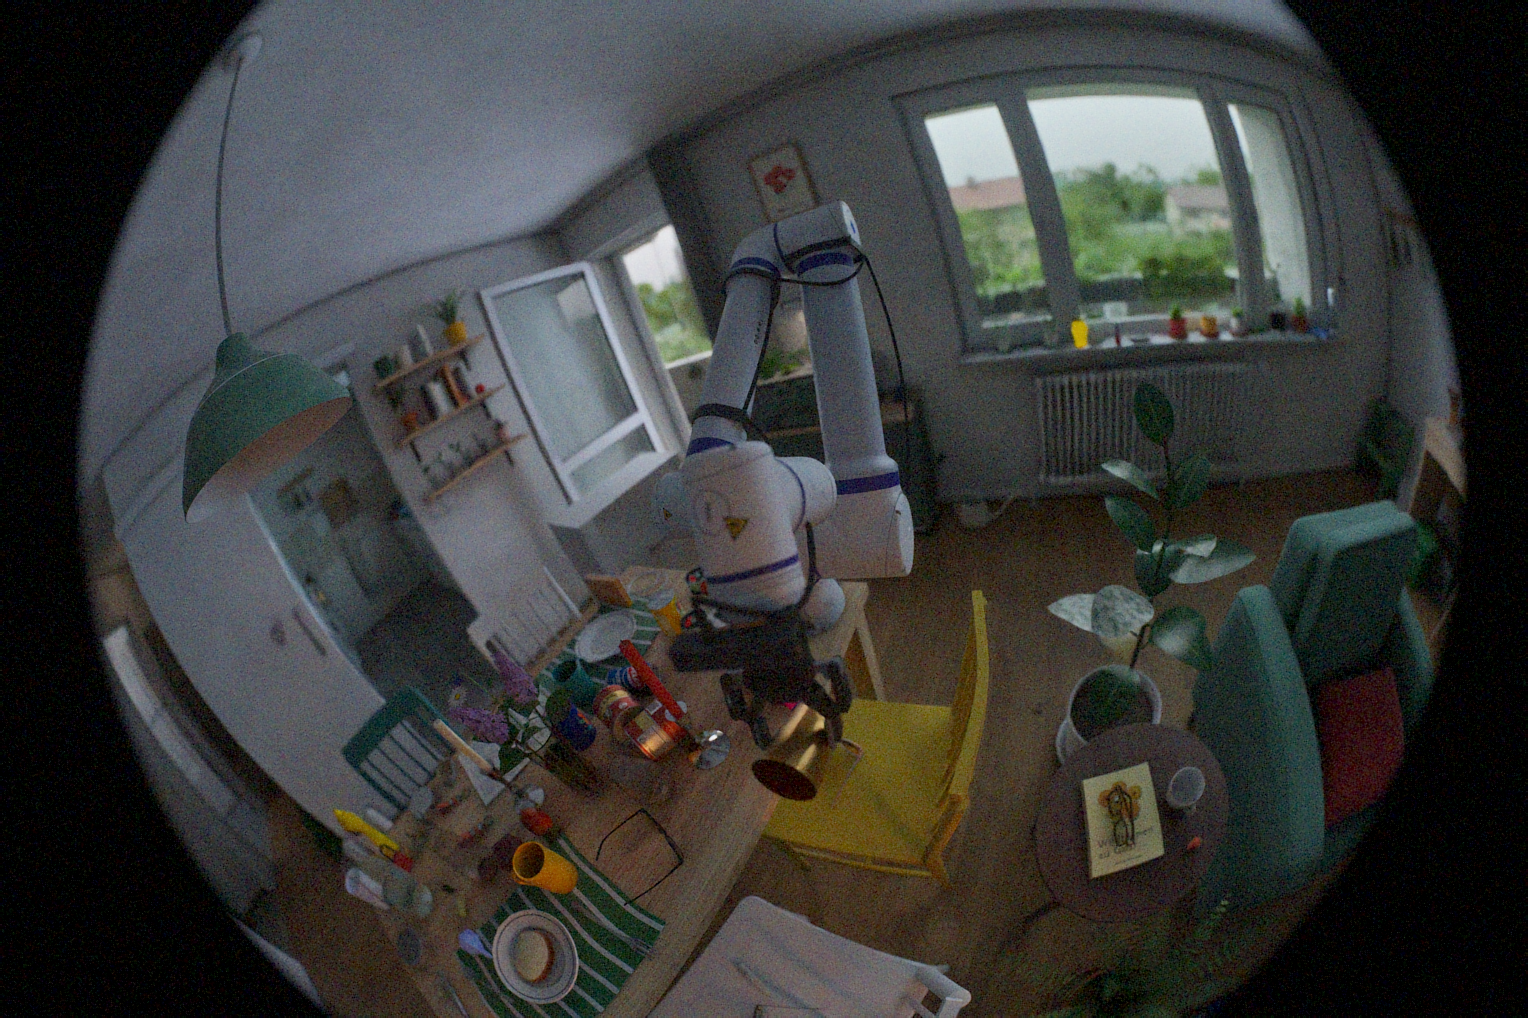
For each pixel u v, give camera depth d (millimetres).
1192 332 1313
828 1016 315
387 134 640
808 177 1802
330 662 1168
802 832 727
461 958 257
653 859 506
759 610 352
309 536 2841
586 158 1660
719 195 2047
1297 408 1044
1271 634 440
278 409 249
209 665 502
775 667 421
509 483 2308
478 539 2097
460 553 1987
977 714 484
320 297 1192
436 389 1770
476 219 1679
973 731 464
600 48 831
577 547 1993
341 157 562
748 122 1755
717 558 399
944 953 560
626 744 753
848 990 364
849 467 749
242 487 313
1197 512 1462
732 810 574
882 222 1806
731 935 523
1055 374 1720
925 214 1699
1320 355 822
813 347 781
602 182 2084
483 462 1992
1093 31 774
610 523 2018
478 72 653
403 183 951
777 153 1789
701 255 2085
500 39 565
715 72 1253
